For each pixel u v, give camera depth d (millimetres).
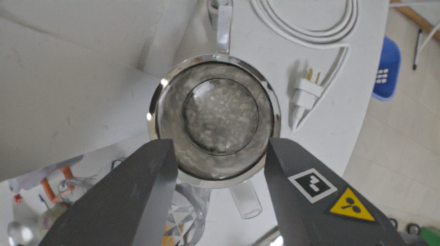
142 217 54
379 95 885
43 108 68
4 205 262
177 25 189
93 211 54
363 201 56
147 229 57
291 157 82
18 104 54
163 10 150
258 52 221
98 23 91
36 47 54
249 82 139
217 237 259
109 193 62
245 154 164
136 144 244
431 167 1114
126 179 69
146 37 153
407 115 1073
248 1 212
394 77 810
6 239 267
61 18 65
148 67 166
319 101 215
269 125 126
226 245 260
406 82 1039
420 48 920
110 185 66
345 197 58
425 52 988
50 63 64
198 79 166
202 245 262
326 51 216
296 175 71
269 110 121
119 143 246
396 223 1082
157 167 76
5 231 265
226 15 108
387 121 1091
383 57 888
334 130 229
